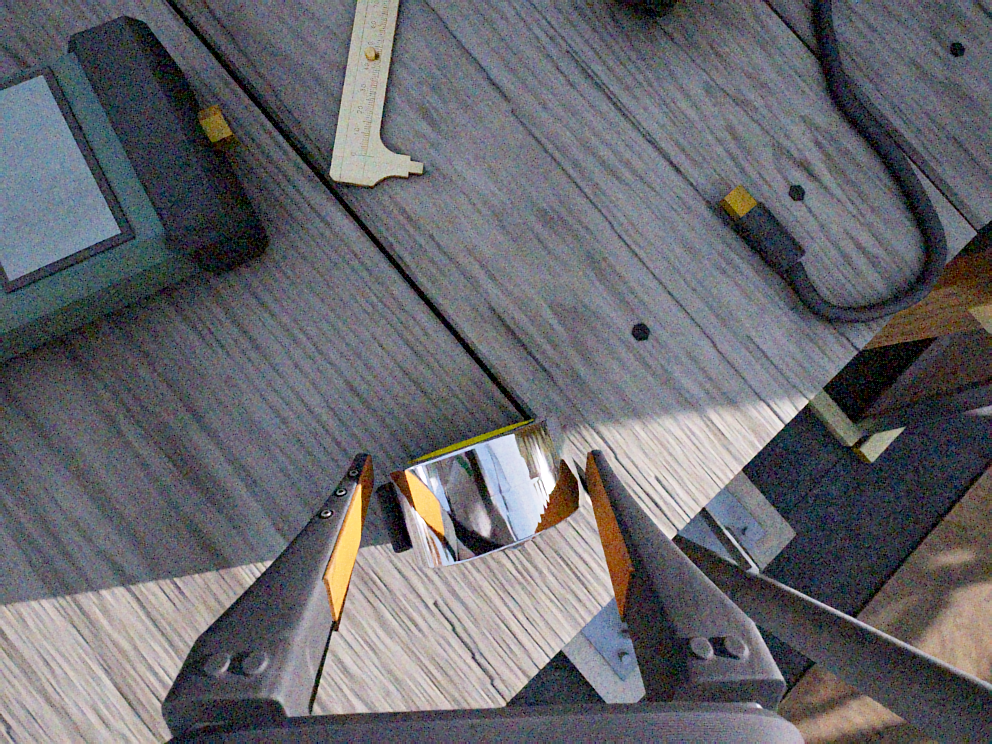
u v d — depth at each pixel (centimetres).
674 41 23.6
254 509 19.1
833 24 24.6
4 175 16.6
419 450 20.0
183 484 19.0
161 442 19.1
